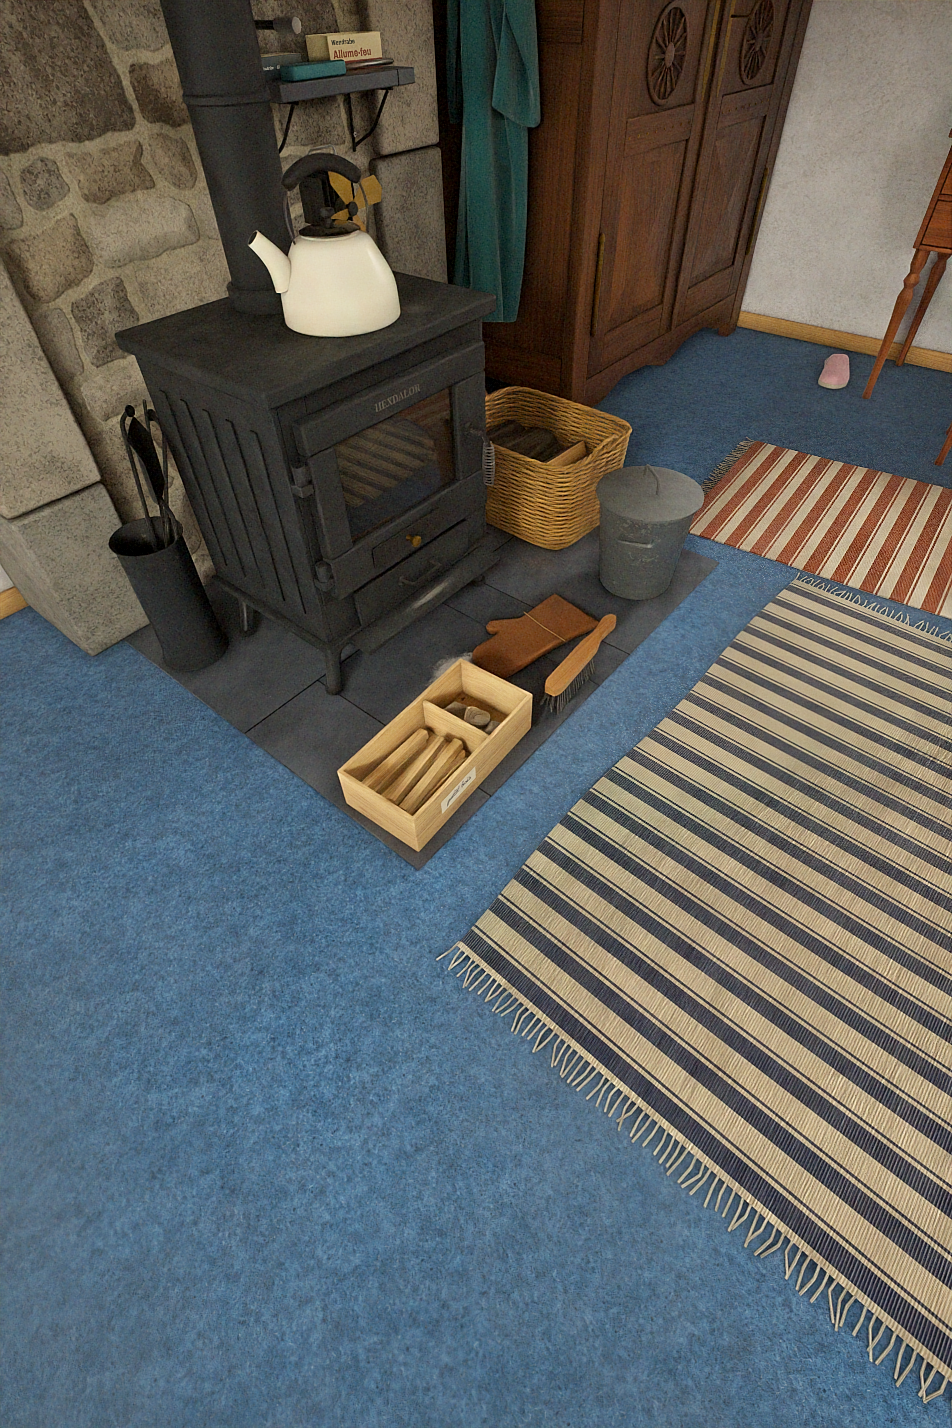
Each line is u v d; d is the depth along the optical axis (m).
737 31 1.955
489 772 1.309
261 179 1.073
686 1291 0.796
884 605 1.635
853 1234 0.822
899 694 1.426
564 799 1.274
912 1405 0.728
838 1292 0.792
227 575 1.487
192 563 1.417
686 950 1.065
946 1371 0.740
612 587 1.667
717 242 2.421
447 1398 0.741
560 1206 0.853
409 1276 0.811
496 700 1.394
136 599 1.588
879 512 1.900
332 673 1.445
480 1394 0.742
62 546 1.403
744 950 1.063
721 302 2.666
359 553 1.259
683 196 2.113
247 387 0.984
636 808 1.248
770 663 1.499
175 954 1.088
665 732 1.371
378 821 1.227
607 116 1.685
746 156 2.304
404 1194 0.866
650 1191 0.862
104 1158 0.901
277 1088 0.953
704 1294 0.793
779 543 1.810
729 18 1.882
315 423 1.048
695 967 1.047
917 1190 0.850
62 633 1.640
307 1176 0.881
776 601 1.645
